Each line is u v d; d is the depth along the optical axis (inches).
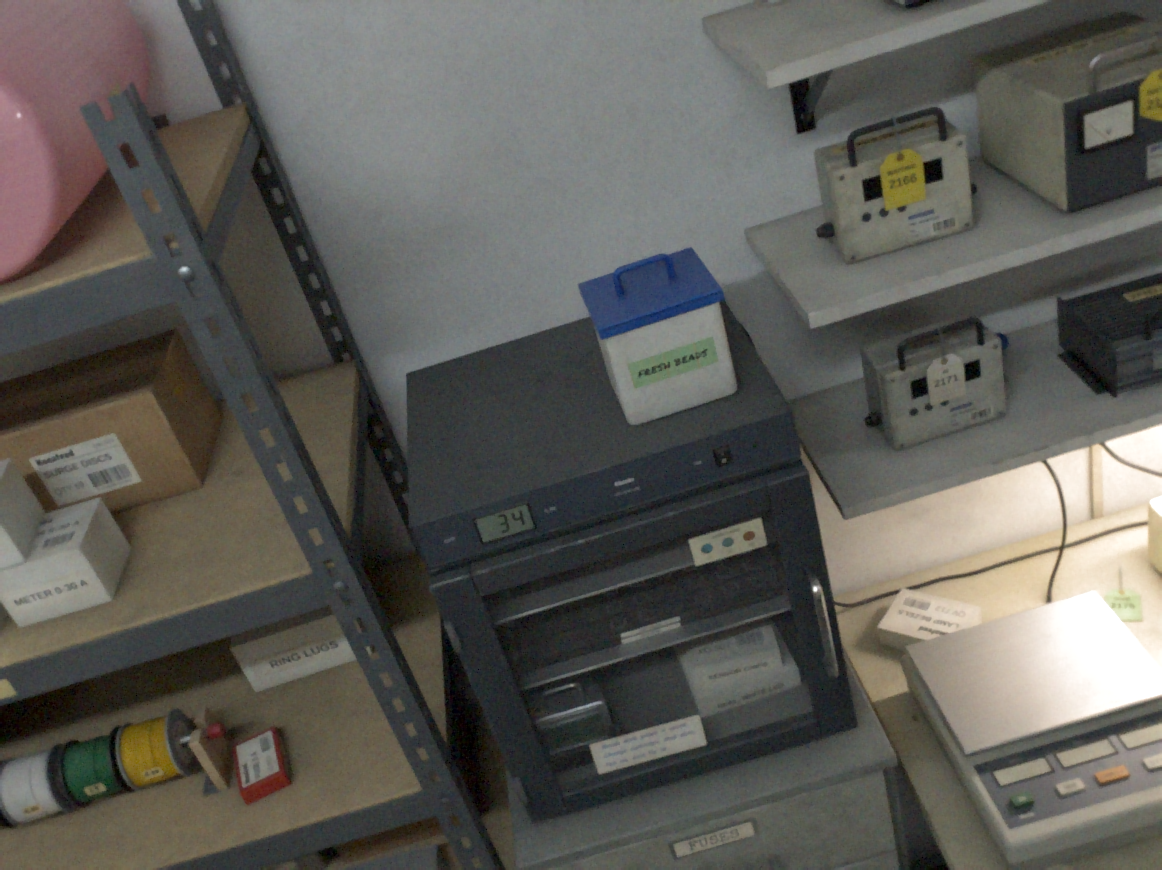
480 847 52.10
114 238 38.60
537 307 59.06
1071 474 69.09
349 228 55.67
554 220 56.79
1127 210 49.13
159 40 50.28
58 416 48.82
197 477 50.79
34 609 45.07
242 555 45.48
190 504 50.06
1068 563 68.02
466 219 56.19
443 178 55.01
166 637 44.00
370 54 51.70
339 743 53.64
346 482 48.00
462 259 57.22
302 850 50.85
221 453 53.28
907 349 56.22
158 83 51.18
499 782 65.92
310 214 55.08
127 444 49.52
